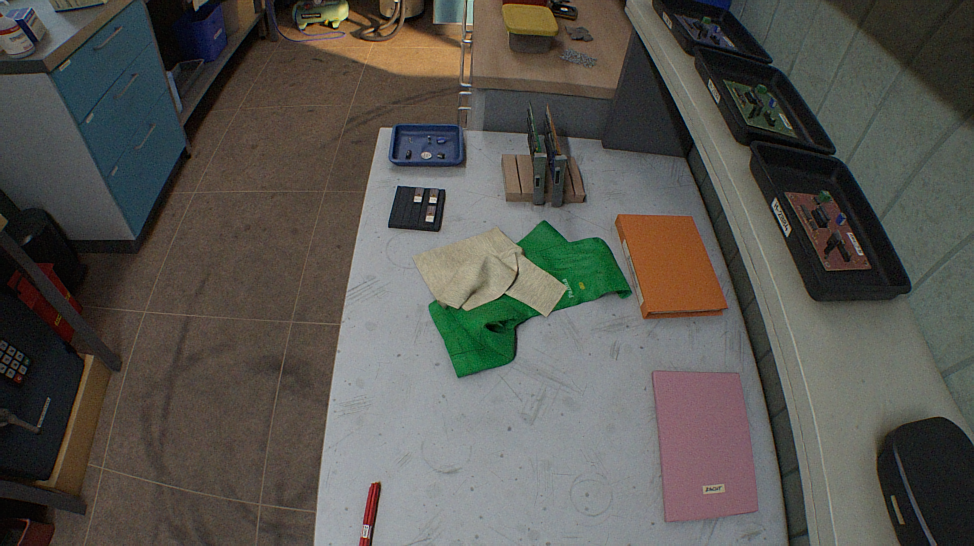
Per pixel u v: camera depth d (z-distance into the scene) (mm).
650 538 558
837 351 347
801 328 359
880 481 274
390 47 2620
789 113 558
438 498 578
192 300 1577
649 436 641
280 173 1965
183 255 1686
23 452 941
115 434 1254
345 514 555
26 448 951
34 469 971
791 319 364
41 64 952
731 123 499
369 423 628
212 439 1306
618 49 1026
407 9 2754
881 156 431
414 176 899
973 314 313
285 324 1558
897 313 378
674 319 756
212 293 1602
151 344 1460
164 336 1484
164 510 1149
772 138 472
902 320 373
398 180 890
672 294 757
